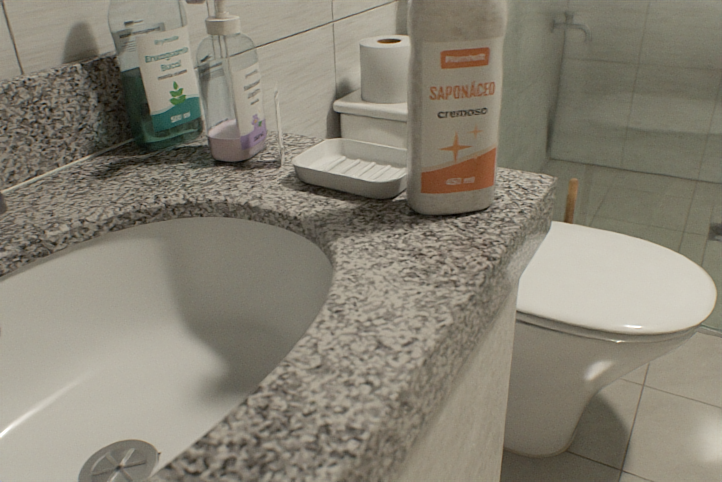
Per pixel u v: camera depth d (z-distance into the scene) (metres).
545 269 1.256
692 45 2.468
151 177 0.669
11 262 0.546
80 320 0.610
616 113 2.710
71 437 0.559
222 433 0.349
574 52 2.687
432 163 0.540
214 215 0.627
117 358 0.628
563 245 1.336
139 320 0.645
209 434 0.348
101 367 0.618
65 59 0.699
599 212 2.444
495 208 0.579
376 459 0.359
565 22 2.644
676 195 2.552
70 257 0.591
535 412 1.344
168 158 0.716
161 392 0.605
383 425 0.358
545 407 1.327
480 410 0.654
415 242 0.528
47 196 0.635
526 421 1.366
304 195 0.617
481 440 0.687
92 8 0.715
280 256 0.620
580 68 2.702
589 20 2.606
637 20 2.523
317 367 0.394
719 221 2.349
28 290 0.567
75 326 0.607
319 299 0.590
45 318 0.585
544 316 1.147
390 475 0.386
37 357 0.582
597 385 1.257
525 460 1.409
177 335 0.654
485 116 0.528
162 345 0.646
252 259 0.639
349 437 0.343
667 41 2.503
